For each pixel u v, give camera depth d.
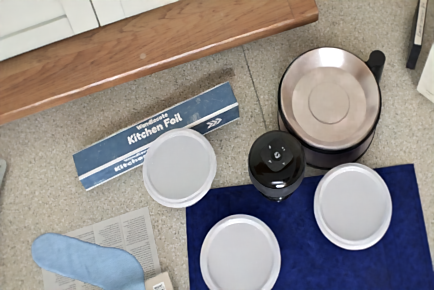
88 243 1.049
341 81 1.077
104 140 1.072
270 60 1.163
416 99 1.108
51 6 1.058
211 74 1.161
